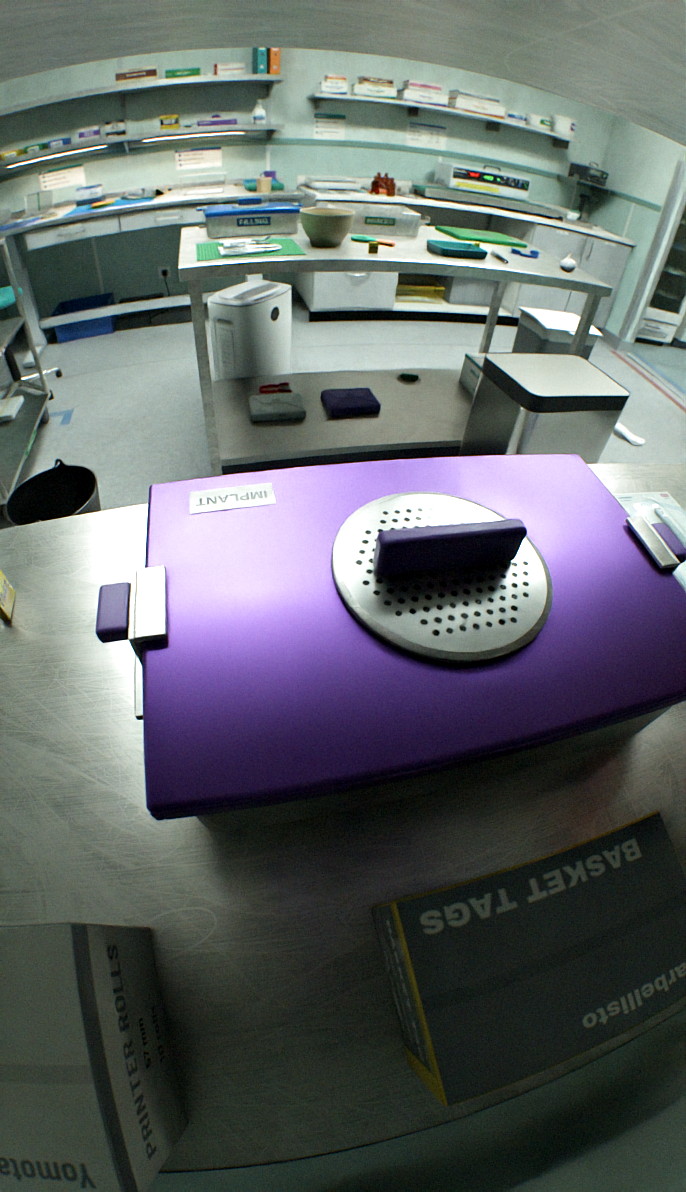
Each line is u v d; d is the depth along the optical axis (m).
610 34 0.073
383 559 0.229
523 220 2.585
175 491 0.283
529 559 0.254
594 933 0.163
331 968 0.211
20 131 1.804
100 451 1.981
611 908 0.169
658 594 0.250
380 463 0.307
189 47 0.146
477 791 0.271
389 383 2.023
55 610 0.338
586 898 0.173
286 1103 0.166
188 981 0.202
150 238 2.663
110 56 0.140
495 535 0.230
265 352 2.017
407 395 1.962
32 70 0.130
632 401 2.607
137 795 0.262
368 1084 0.173
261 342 1.961
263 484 0.289
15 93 1.589
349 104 2.145
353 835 0.255
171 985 0.200
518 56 0.127
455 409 1.914
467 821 0.260
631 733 0.282
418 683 0.211
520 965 0.157
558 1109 0.163
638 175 2.286
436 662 0.218
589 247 2.636
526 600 0.236
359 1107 0.166
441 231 1.524
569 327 1.780
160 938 0.215
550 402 1.157
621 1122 0.127
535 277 1.229
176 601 0.233
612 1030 0.136
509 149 2.468
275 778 0.183
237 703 0.202
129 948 0.179
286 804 0.219
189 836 0.250
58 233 1.949
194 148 2.227
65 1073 0.105
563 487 0.305
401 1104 0.166
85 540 0.383
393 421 1.820
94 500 1.480
